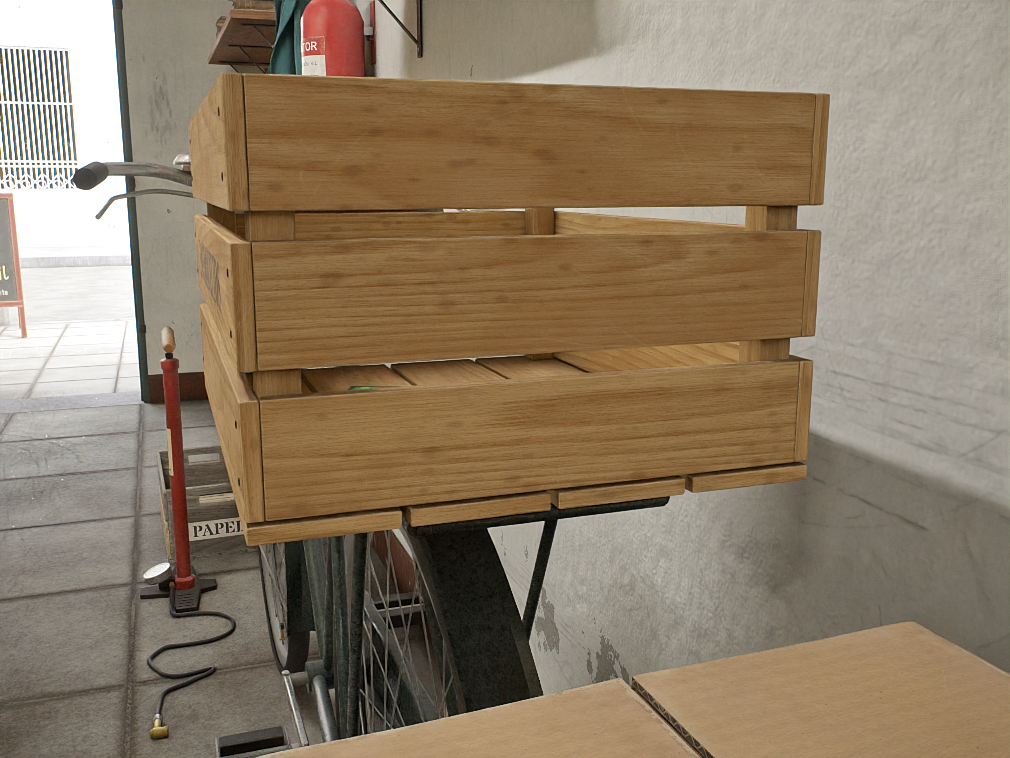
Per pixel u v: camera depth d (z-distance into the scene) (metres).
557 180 0.518
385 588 2.512
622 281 0.541
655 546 1.154
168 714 1.922
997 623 0.677
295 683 1.411
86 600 2.440
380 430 0.510
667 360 0.747
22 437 3.974
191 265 4.535
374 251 0.492
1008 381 0.655
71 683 2.039
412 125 0.487
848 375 0.808
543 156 0.512
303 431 0.497
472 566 0.744
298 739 1.259
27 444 3.869
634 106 0.524
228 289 0.495
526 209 0.946
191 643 2.198
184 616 2.345
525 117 0.505
